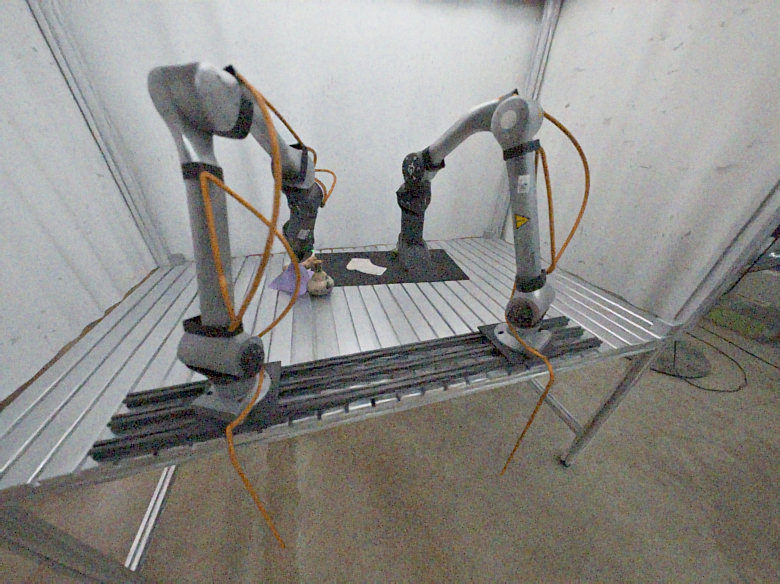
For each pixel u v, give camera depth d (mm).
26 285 538
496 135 454
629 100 740
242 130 356
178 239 982
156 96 297
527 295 515
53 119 643
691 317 643
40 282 567
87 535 864
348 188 1054
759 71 530
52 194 611
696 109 626
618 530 895
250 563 813
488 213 1286
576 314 746
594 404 1326
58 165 644
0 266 501
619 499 973
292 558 824
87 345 606
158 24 710
